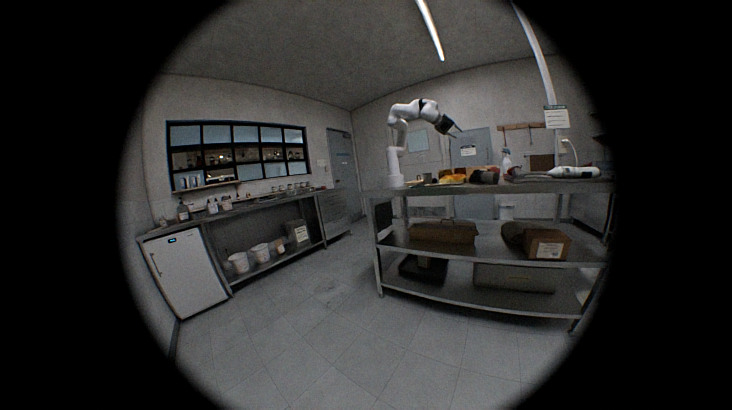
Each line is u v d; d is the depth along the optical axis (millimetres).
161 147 783
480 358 448
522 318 545
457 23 882
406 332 730
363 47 1335
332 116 2814
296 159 2311
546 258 411
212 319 758
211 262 962
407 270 1061
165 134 794
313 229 2245
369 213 944
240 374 422
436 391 368
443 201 2667
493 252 607
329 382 466
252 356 551
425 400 341
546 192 366
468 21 822
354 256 1820
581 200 989
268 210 1896
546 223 695
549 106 523
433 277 944
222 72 1060
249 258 1642
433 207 2811
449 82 1918
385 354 609
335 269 1568
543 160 1356
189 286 732
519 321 538
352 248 2057
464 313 753
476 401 271
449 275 956
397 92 2497
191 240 801
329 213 2145
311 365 555
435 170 2624
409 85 2309
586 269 554
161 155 795
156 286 530
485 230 860
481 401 263
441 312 817
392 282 1014
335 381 473
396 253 1749
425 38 1177
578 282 516
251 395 334
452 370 441
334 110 2847
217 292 918
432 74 1937
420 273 995
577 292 463
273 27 792
